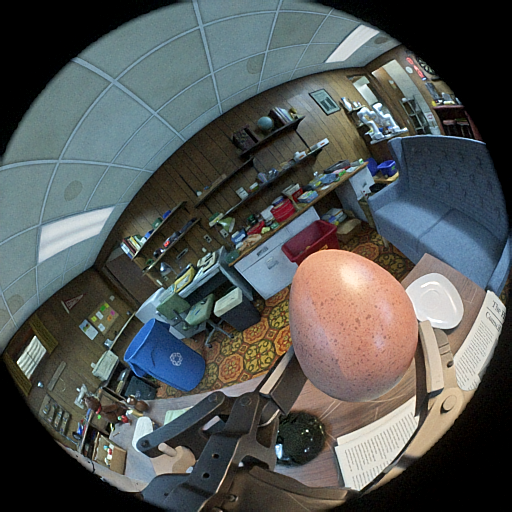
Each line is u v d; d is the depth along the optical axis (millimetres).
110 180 1143
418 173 629
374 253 1234
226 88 1050
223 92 1101
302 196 1609
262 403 50
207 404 55
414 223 614
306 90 1396
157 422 350
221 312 1577
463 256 240
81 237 1318
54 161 348
